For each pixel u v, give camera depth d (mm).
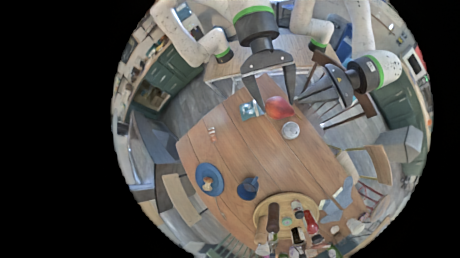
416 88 330
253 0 123
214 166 419
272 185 406
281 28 1804
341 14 1037
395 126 885
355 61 179
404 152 458
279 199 362
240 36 171
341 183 381
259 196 391
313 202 337
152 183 314
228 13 221
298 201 335
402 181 603
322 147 444
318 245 214
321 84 239
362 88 196
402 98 628
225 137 478
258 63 208
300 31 495
